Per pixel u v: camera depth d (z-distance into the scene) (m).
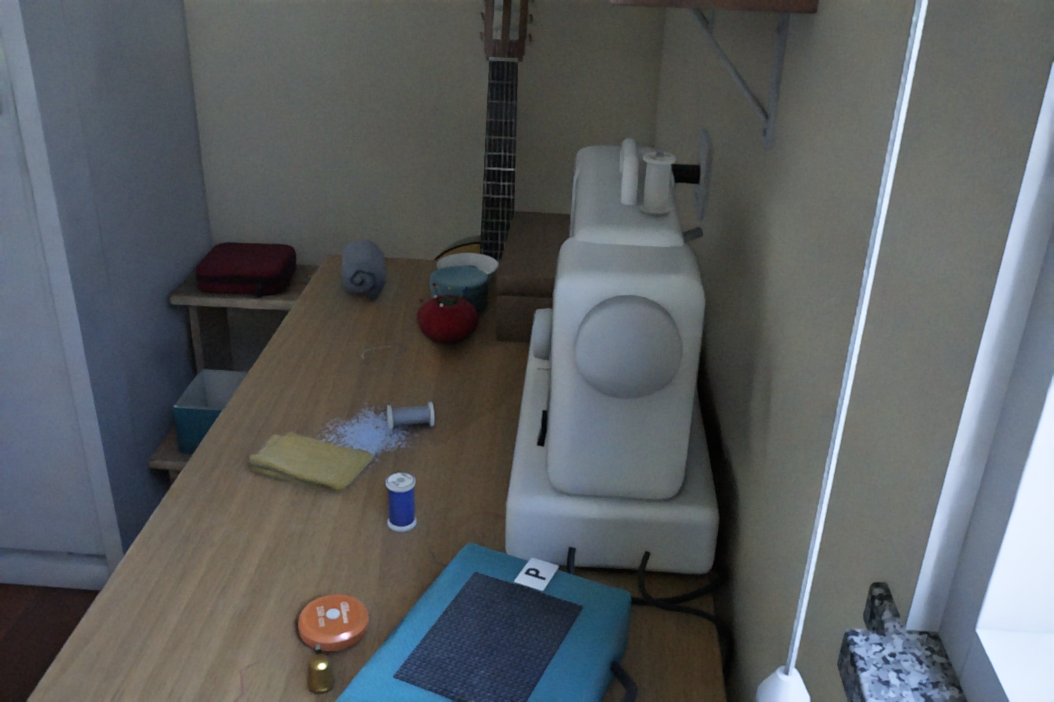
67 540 1.853
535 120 2.021
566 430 0.747
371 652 0.724
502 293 1.160
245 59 2.006
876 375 0.454
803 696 0.366
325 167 2.097
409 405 1.046
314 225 2.158
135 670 0.701
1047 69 0.300
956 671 0.375
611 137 2.026
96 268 1.671
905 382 0.414
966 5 0.368
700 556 0.789
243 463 0.940
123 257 1.768
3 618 1.805
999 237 0.328
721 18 1.073
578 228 0.773
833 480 0.518
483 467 0.946
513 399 1.064
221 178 2.124
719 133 1.038
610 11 1.916
